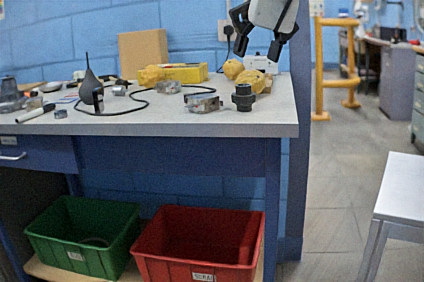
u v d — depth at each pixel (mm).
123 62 1125
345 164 2297
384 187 603
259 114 638
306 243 1507
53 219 1193
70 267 1028
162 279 949
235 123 594
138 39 1089
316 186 2037
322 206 1807
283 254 1389
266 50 1121
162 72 947
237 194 1326
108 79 1156
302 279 1271
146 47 1093
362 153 2451
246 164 655
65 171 739
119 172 1414
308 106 1162
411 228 493
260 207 1326
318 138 2838
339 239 1497
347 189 1954
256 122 591
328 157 2441
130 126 640
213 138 651
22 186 1167
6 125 718
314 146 2672
